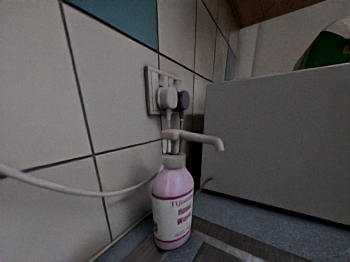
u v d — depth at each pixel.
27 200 0.137
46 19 0.125
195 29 0.333
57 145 0.149
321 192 0.246
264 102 0.251
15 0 0.109
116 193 0.175
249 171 0.299
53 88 0.138
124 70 0.198
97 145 0.185
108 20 0.168
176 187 0.181
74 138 0.161
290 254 0.204
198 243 0.230
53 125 0.143
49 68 0.133
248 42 0.873
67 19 0.137
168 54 0.268
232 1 0.471
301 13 0.939
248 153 0.290
